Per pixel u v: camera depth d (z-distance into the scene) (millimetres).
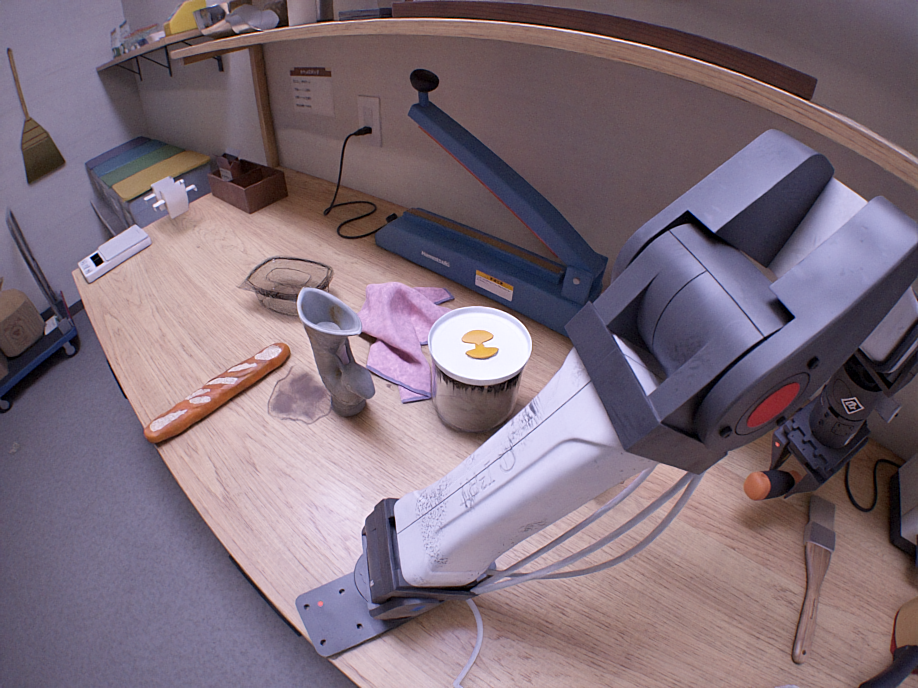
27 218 1442
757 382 110
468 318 497
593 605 359
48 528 1037
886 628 262
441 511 233
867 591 308
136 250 808
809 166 123
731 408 118
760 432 143
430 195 872
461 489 225
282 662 903
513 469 197
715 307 131
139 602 944
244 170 1055
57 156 1432
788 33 309
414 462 481
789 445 349
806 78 205
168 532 1139
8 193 1284
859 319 100
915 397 398
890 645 244
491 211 798
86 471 1246
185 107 1382
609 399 158
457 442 502
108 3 1212
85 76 1355
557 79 556
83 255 1845
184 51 678
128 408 1490
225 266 763
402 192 919
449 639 338
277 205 950
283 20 650
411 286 717
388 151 869
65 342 1577
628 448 144
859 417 264
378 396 548
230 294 698
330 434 503
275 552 390
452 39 611
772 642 298
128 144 1704
